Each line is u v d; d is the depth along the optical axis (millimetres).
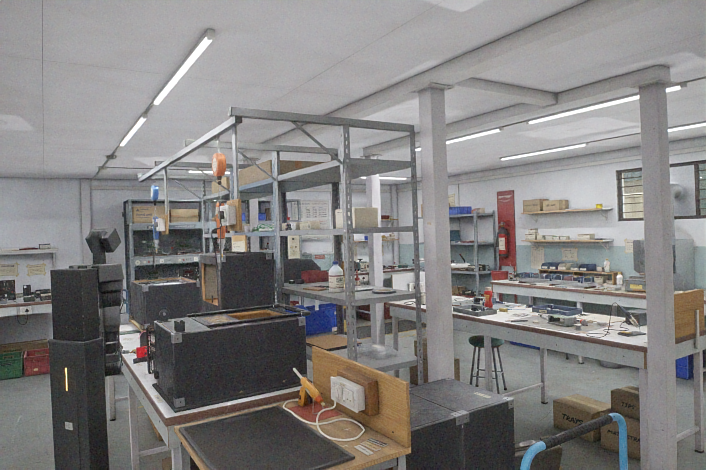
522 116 3398
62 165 5355
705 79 2874
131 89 2706
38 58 2178
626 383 4625
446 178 2611
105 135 3888
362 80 2710
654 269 2639
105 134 3850
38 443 3703
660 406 2629
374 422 1831
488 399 2154
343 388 1848
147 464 3322
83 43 2036
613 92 2828
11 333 6140
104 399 2290
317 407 2085
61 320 2270
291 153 5149
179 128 3746
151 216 6544
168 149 4633
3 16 1751
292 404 2137
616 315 5674
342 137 2440
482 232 7453
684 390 4358
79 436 2221
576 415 3528
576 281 5595
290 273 3438
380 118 3662
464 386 2343
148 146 4439
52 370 2278
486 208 7371
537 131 4382
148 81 2580
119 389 5002
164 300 3603
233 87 2750
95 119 3352
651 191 2640
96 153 4691
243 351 2198
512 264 6977
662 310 2610
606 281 5677
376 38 2115
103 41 2025
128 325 4075
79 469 2222
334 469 1537
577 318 3696
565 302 6292
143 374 2601
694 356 3190
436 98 2584
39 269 6311
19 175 6017
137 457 3082
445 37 2128
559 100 3087
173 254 6937
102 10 1747
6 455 3500
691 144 4992
